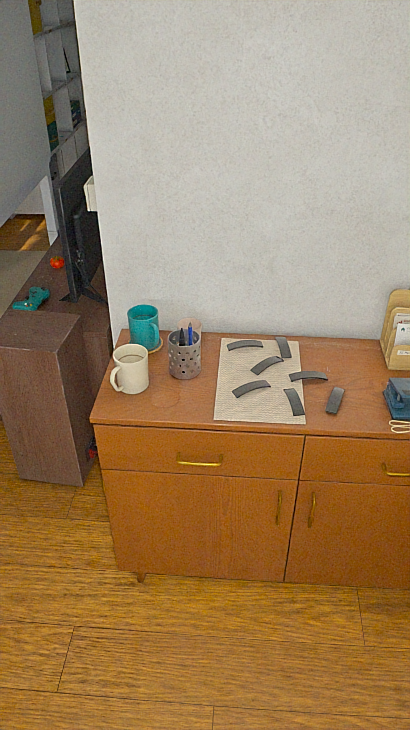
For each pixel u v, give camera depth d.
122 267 1.501
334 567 1.574
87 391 2.023
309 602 1.722
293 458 1.324
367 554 1.528
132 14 1.144
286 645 1.614
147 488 1.425
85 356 1.966
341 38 1.144
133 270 1.504
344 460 1.317
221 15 1.134
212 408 1.323
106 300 2.150
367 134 1.254
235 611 1.698
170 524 1.507
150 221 1.417
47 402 1.840
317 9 1.116
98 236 2.184
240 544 1.539
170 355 1.427
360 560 1.546
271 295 1.520
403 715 1.460
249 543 1.533
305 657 1.586
